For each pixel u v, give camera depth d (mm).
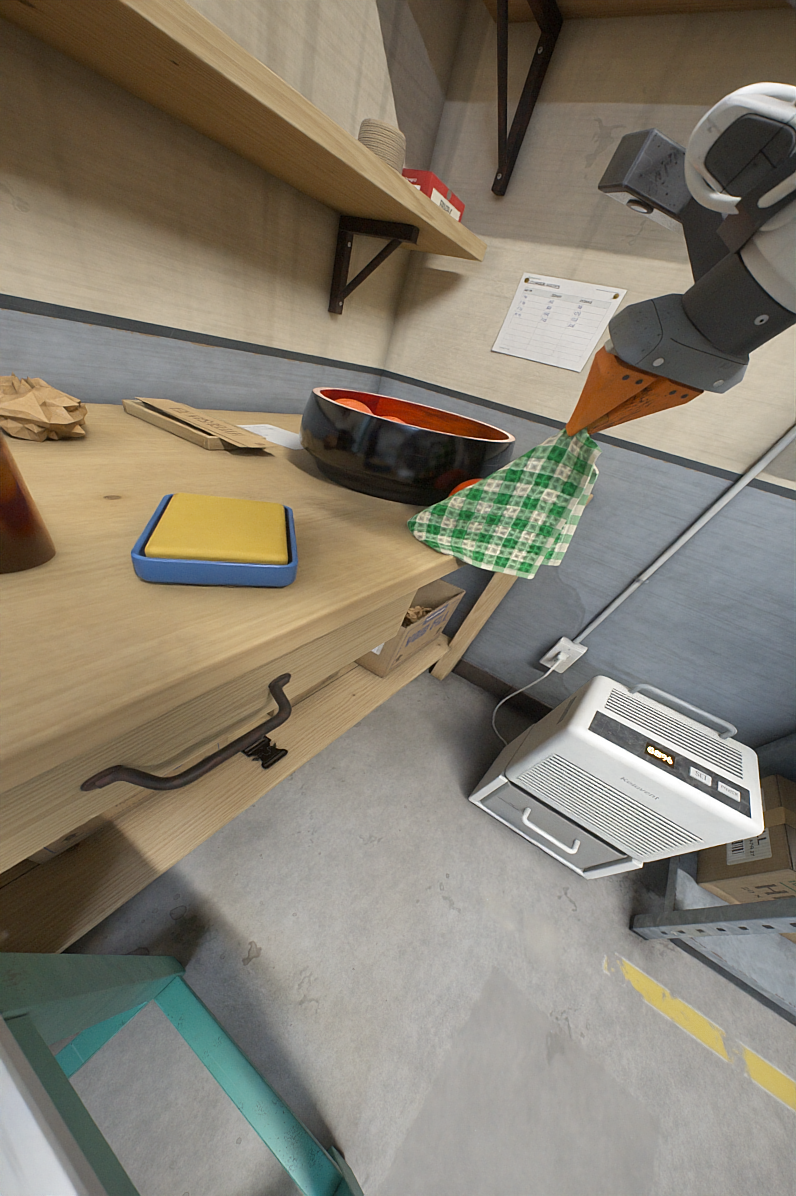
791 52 484
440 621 1133
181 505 301
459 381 892
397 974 698
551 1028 684
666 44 527
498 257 740
